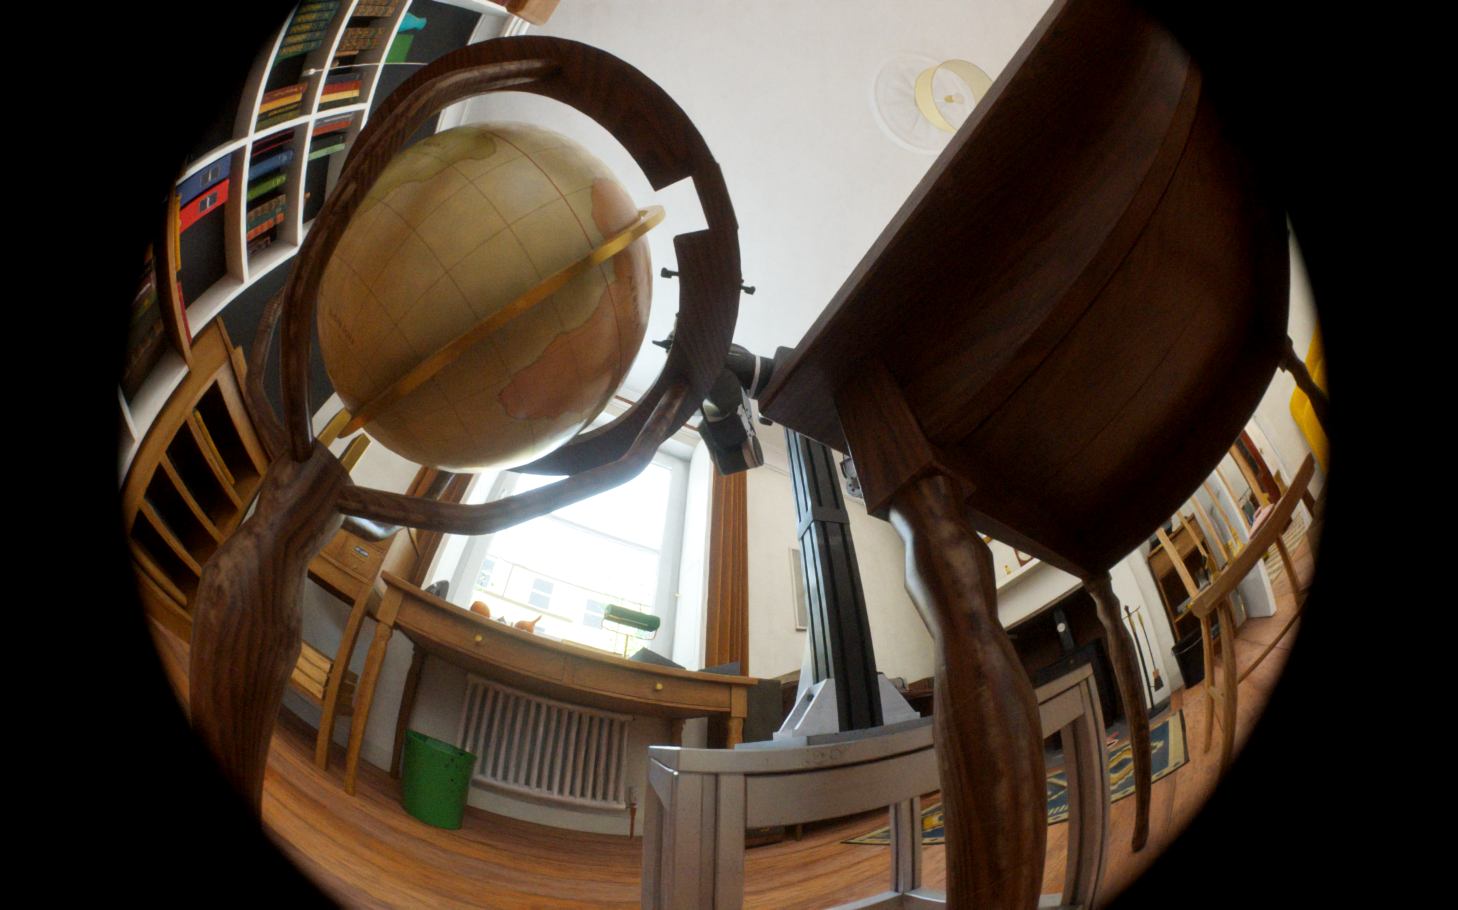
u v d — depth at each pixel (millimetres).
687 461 2943
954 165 167
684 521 2528
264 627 59
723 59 1271
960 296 207
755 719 1300
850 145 1579
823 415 312
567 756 1066
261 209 351
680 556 2338
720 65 1297
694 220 1932
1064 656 1326
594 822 932
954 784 89
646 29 1118
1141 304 196
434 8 466
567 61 170
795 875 554
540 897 275
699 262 297
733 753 167
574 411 290
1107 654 1208
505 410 234
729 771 158
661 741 1363
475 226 170
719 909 85
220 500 422
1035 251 151
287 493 101
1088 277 120
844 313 248
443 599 835
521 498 208
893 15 947
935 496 186
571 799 933
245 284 425
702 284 311
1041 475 367
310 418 115
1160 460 352
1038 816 53
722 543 2280
